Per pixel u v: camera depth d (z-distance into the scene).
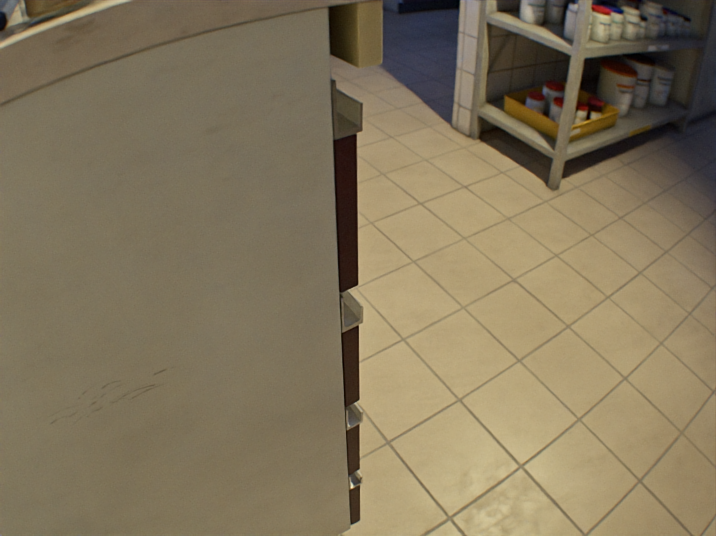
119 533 0.453
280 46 0.269
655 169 1.848
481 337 1.228
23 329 0.274
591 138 1.713
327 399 0.506
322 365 0.468
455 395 1.111
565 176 1.770
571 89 1.438
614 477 0.929
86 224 0.265
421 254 1.453
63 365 0.307
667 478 0.906
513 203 1.636
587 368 1.145
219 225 0.320
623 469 0.939
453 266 1.415
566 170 1.803
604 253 1.452
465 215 1.586
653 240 1.501
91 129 0.235
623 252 1.456
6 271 0.247
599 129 1.750
